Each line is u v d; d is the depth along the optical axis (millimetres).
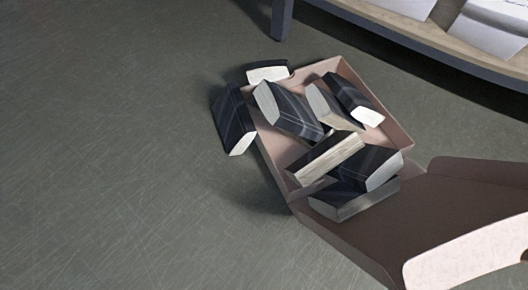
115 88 998
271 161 789
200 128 923
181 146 892
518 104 961
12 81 1010
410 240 527
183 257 741
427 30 868
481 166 659
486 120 934
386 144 878
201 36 1118
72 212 797
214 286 710
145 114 948
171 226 777
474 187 641
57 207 804
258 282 714
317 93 793
